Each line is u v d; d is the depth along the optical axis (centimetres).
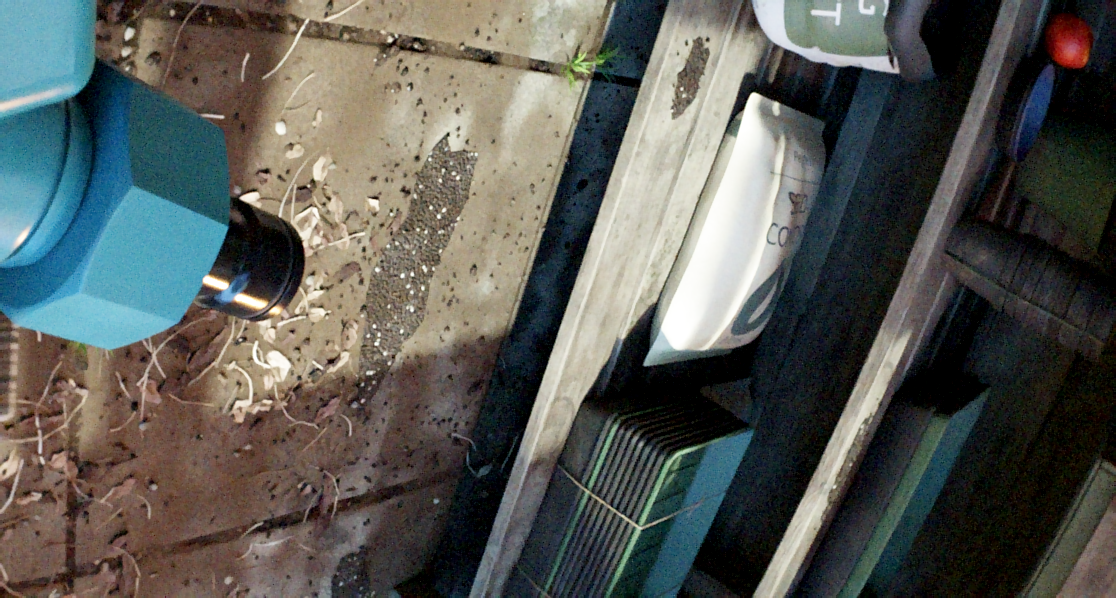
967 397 111.9
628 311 121.5
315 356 102.4
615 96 122.8
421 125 99.1
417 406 119.4
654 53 103.2
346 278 100.4
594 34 113.6
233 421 97.0
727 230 118.4
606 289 114.0
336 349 104.2
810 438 157.5
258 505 105.4
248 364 94.9
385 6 88.6
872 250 148.8
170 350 86.7
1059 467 130.6
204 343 89.6
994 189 106.0
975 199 99.9
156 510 93.3
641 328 125.0
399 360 113.5
